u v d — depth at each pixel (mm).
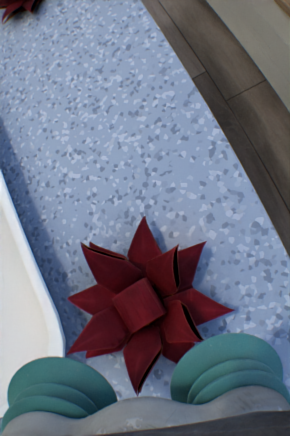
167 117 170
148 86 179
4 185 180
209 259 149
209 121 161
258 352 77
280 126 863
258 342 78
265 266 139
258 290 138
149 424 56
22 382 78
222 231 149
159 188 165
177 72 173
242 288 141
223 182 153
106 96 189
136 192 170
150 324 147
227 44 969
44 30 224
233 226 147
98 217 176
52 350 148
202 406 63
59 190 189
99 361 161
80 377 78
